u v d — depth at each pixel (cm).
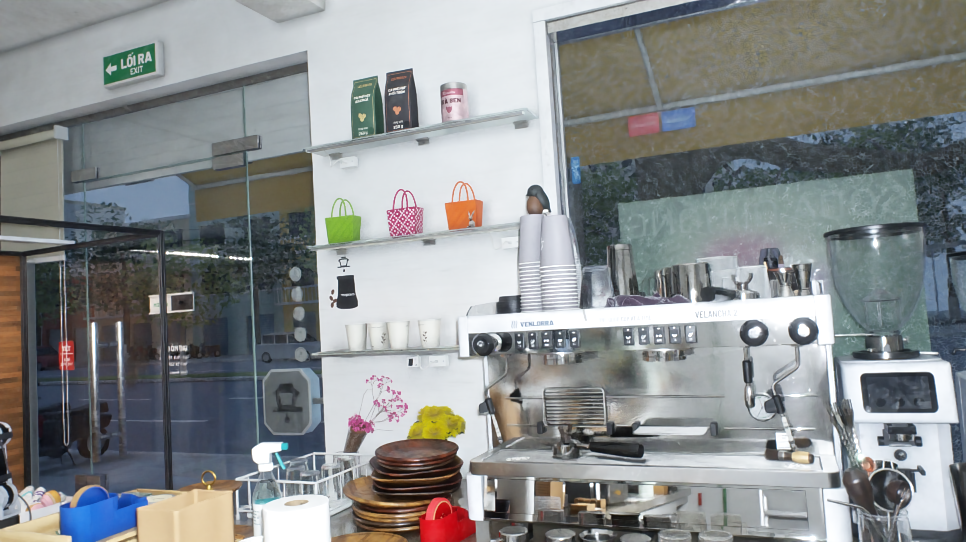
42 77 316.8
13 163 335.2
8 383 307.1
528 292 171.2
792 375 151.3
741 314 141.7
